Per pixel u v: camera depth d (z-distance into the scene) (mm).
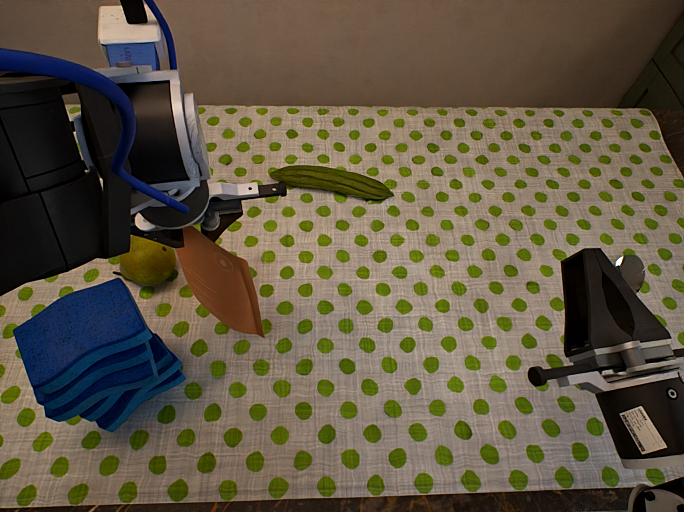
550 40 1064
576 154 764
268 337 574
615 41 1074
